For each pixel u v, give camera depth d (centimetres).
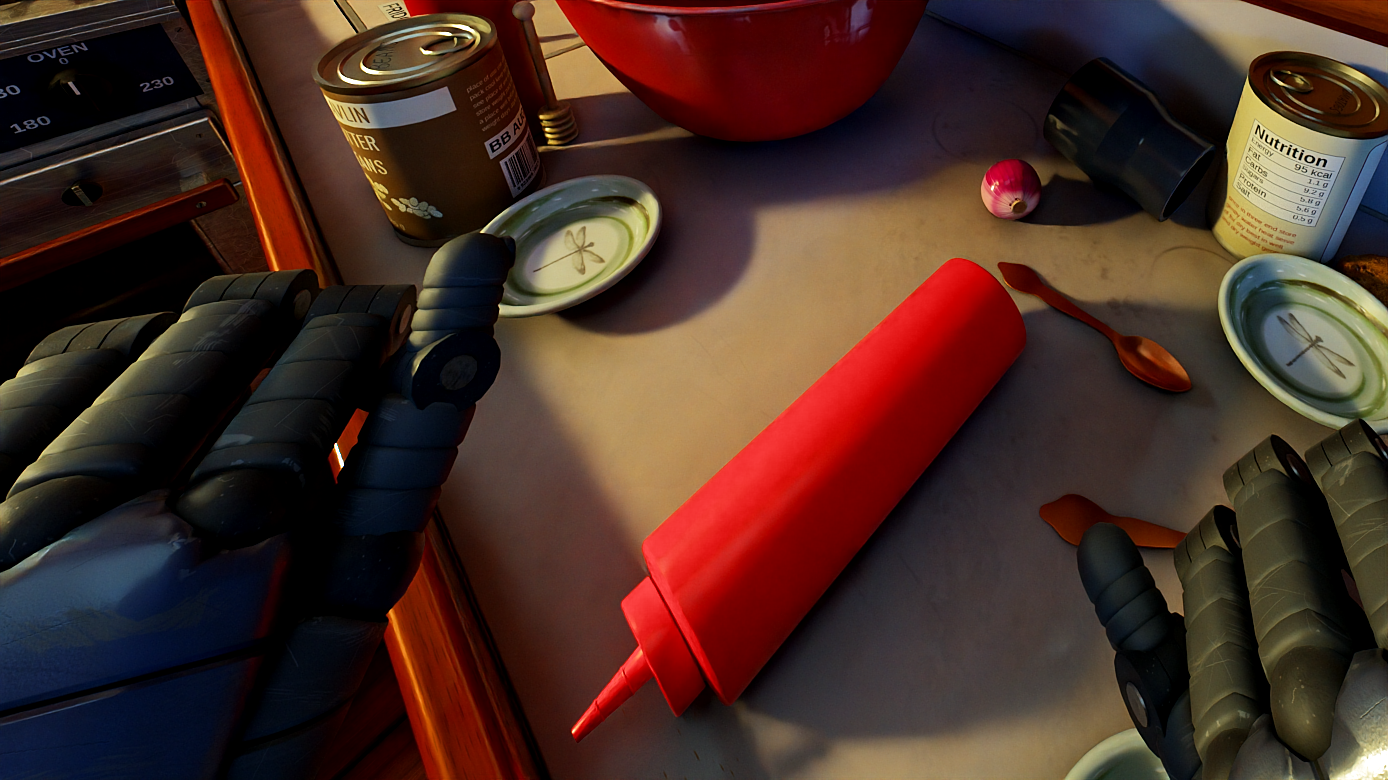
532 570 23.5
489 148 35.7
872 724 20.6
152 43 60.2
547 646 21.8
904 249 37.6
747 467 22.3
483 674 18.9
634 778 19.3
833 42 36.6
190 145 62.4
